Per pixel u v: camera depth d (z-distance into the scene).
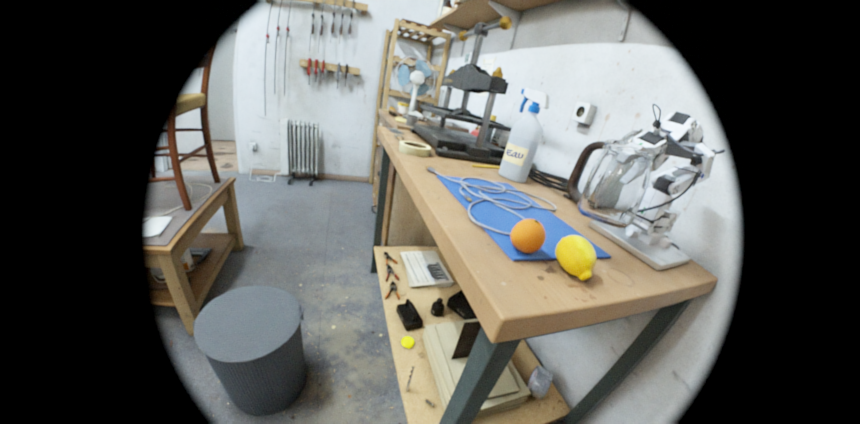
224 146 3.121
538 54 1.066
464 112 1.012
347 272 1.540
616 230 0.544
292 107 2.323
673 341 0.584
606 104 0.778
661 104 0.615
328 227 1.933
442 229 0.413
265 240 1.627
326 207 2.206
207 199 1.054
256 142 2.368
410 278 1.282
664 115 0.610
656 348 0.624
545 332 0.301
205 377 0.815
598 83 0.800
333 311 1.264
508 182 0.760
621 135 0.736
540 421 0.788
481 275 0.316
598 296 0.328
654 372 0.620
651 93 0.638
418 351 0.944
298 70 2.178
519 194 0.654
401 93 2.064
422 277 1.296
